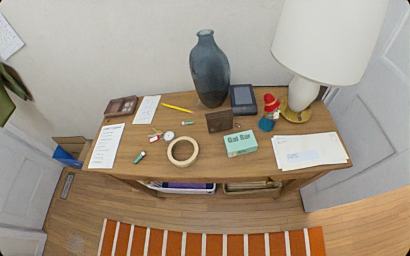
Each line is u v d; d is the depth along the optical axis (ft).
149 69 1.968
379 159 1.233
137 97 2.201
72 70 1.907
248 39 1.570
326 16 0.620
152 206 3.716
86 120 3.061
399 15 0.702
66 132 3.625
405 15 0.651
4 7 0.909
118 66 1.908
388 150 1.110
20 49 1.450
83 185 4.300
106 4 1.217
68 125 3.291
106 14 1.307
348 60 0.710
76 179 4.467
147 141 1.755
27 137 3.271
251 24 1.420
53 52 1.605
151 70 1.982
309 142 1.412
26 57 1.585
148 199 3.841
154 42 1.638
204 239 3.091
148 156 1.633
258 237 2.937
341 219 2.716
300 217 3.006
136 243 3.156
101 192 4.095
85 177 4.475
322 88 1.541
